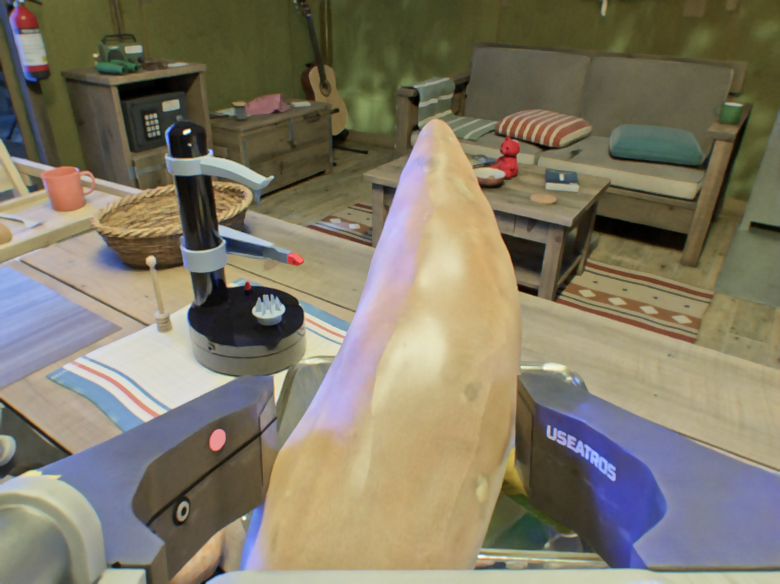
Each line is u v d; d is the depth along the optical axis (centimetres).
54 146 282.9
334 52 436.8
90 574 6.9
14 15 244.5
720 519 8.1
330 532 12.1
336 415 13.8
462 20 370.3
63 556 6.7
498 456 14.2
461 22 371.2
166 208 108.6
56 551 6.6
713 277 259.4
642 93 306.6
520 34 353.1
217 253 69.7
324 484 12.7
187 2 331.3
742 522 8.0
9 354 73.7
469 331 14.6
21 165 145.0
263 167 335.1
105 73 265.4
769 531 7.8
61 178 116.7
